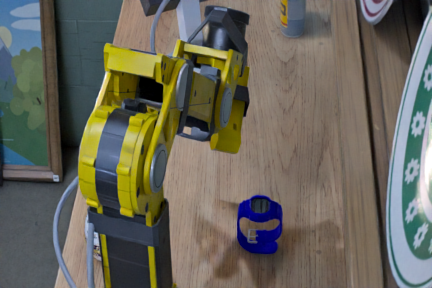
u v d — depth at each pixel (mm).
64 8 2796
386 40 784
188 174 1541
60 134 2887
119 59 917
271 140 1595
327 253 1394
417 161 615
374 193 641
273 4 1915
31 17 2778
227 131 1186
